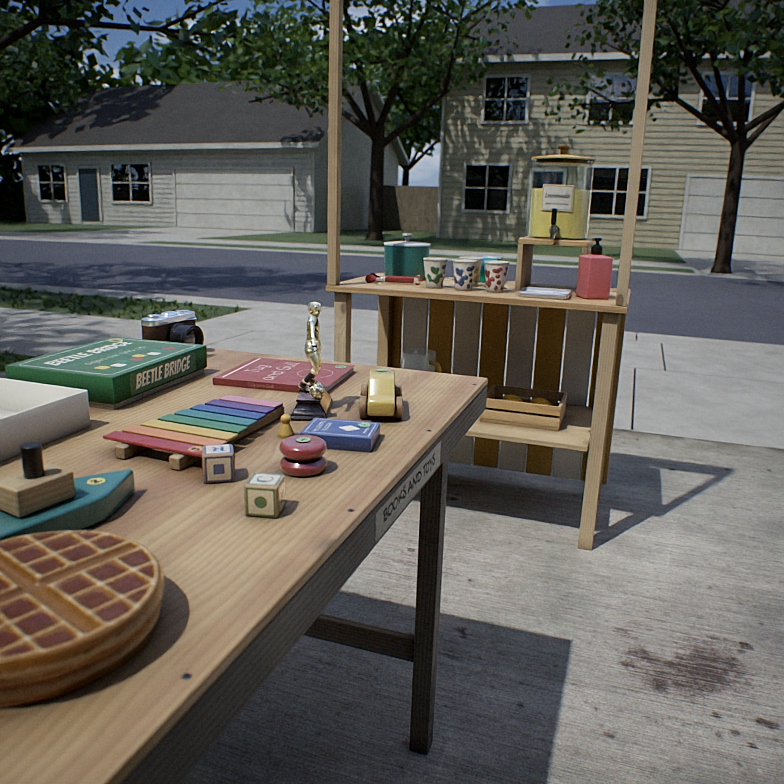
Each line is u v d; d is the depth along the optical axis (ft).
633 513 8.093
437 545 4.019
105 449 2.793
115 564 1.675
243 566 1.932
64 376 3.337
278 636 1.793
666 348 18.036
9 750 1.242
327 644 5.530
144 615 1.507
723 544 7.366
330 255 7.318
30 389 3.133
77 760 1.229
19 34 23.190
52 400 3.102
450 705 4.877
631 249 6.310
